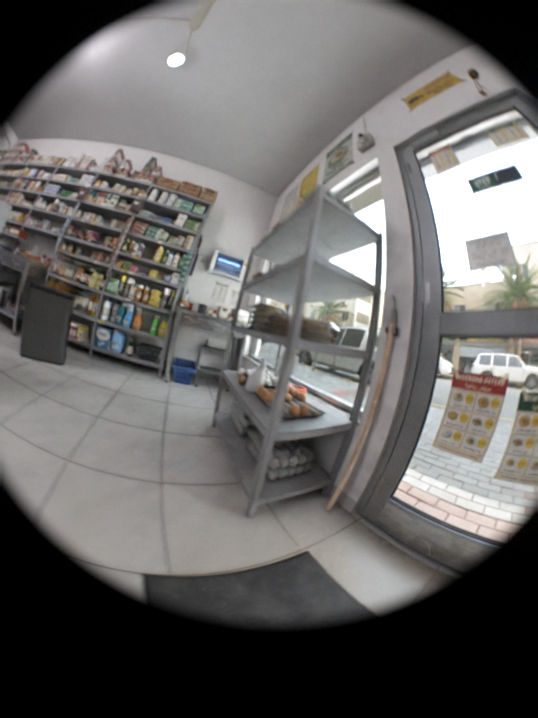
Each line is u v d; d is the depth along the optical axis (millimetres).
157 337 1794
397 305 708
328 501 567
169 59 528
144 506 313
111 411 803
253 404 739
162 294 1942
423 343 584
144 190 1848
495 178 319
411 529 248
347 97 1041
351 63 651
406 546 201
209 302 2392
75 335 1336
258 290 1231
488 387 322
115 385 1150
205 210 2285
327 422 664
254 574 161
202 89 1065
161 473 534
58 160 962
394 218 799
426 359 554
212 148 2011
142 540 166
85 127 1050
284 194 2679
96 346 1445
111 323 1549
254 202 2765
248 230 2697
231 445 816
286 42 541
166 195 1897
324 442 804
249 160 2217
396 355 650
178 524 300
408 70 502
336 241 967
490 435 247
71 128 913
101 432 578
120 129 1372
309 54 647
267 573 170
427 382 520
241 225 2649
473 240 457
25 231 898
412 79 565
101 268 1718
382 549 226
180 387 1708
